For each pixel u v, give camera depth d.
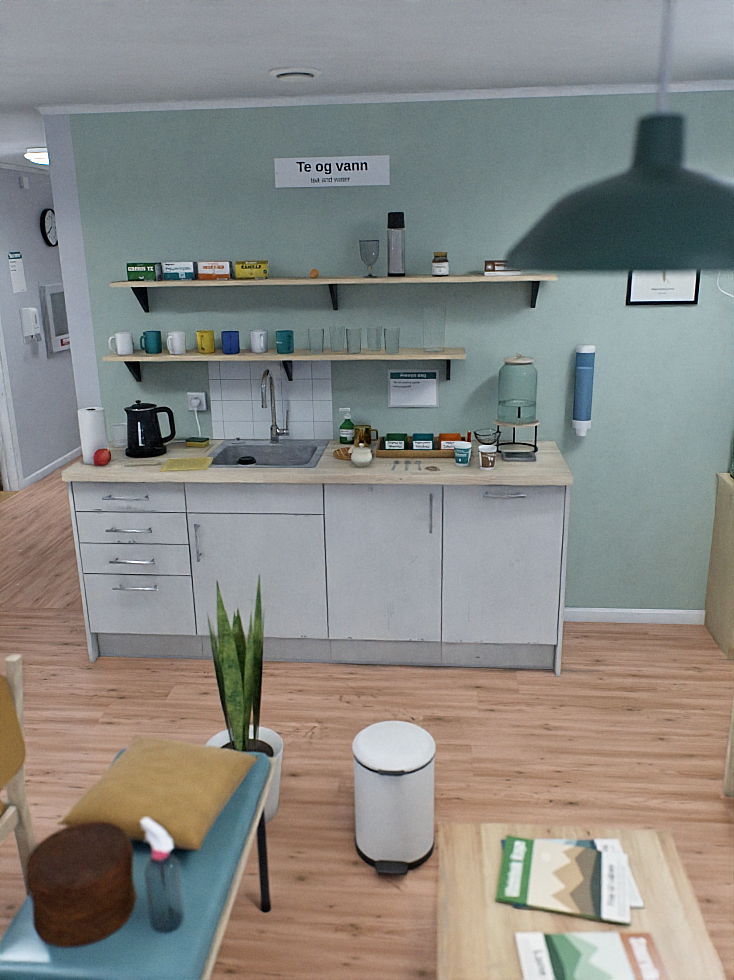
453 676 3.624
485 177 3.572
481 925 1.771
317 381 3.894
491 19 2.334
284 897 2.428
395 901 2.405
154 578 3.652
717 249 0.960
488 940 1.733
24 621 4.236
